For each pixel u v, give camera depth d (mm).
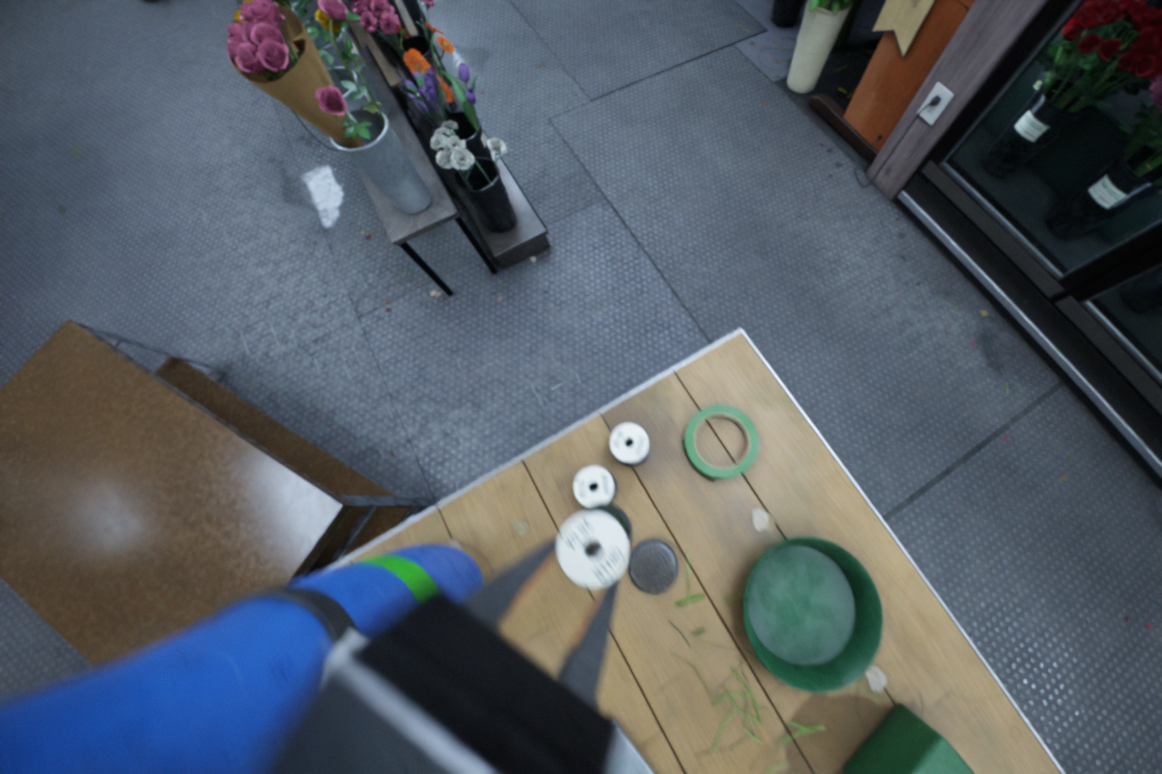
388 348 1536
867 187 1800
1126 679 1206
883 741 409
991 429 1455
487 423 1449
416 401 1471
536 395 1483
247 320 1569
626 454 474
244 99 1961
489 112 1929
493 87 1984
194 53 2079
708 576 479
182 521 917
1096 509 1369
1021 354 1551
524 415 1459
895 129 1580
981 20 1161
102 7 2231
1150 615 1263
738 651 455
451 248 1680
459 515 498
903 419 1464
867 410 1473
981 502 1374
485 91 1975
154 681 159
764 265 1662
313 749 69
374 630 78
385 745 68
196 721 160
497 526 494
